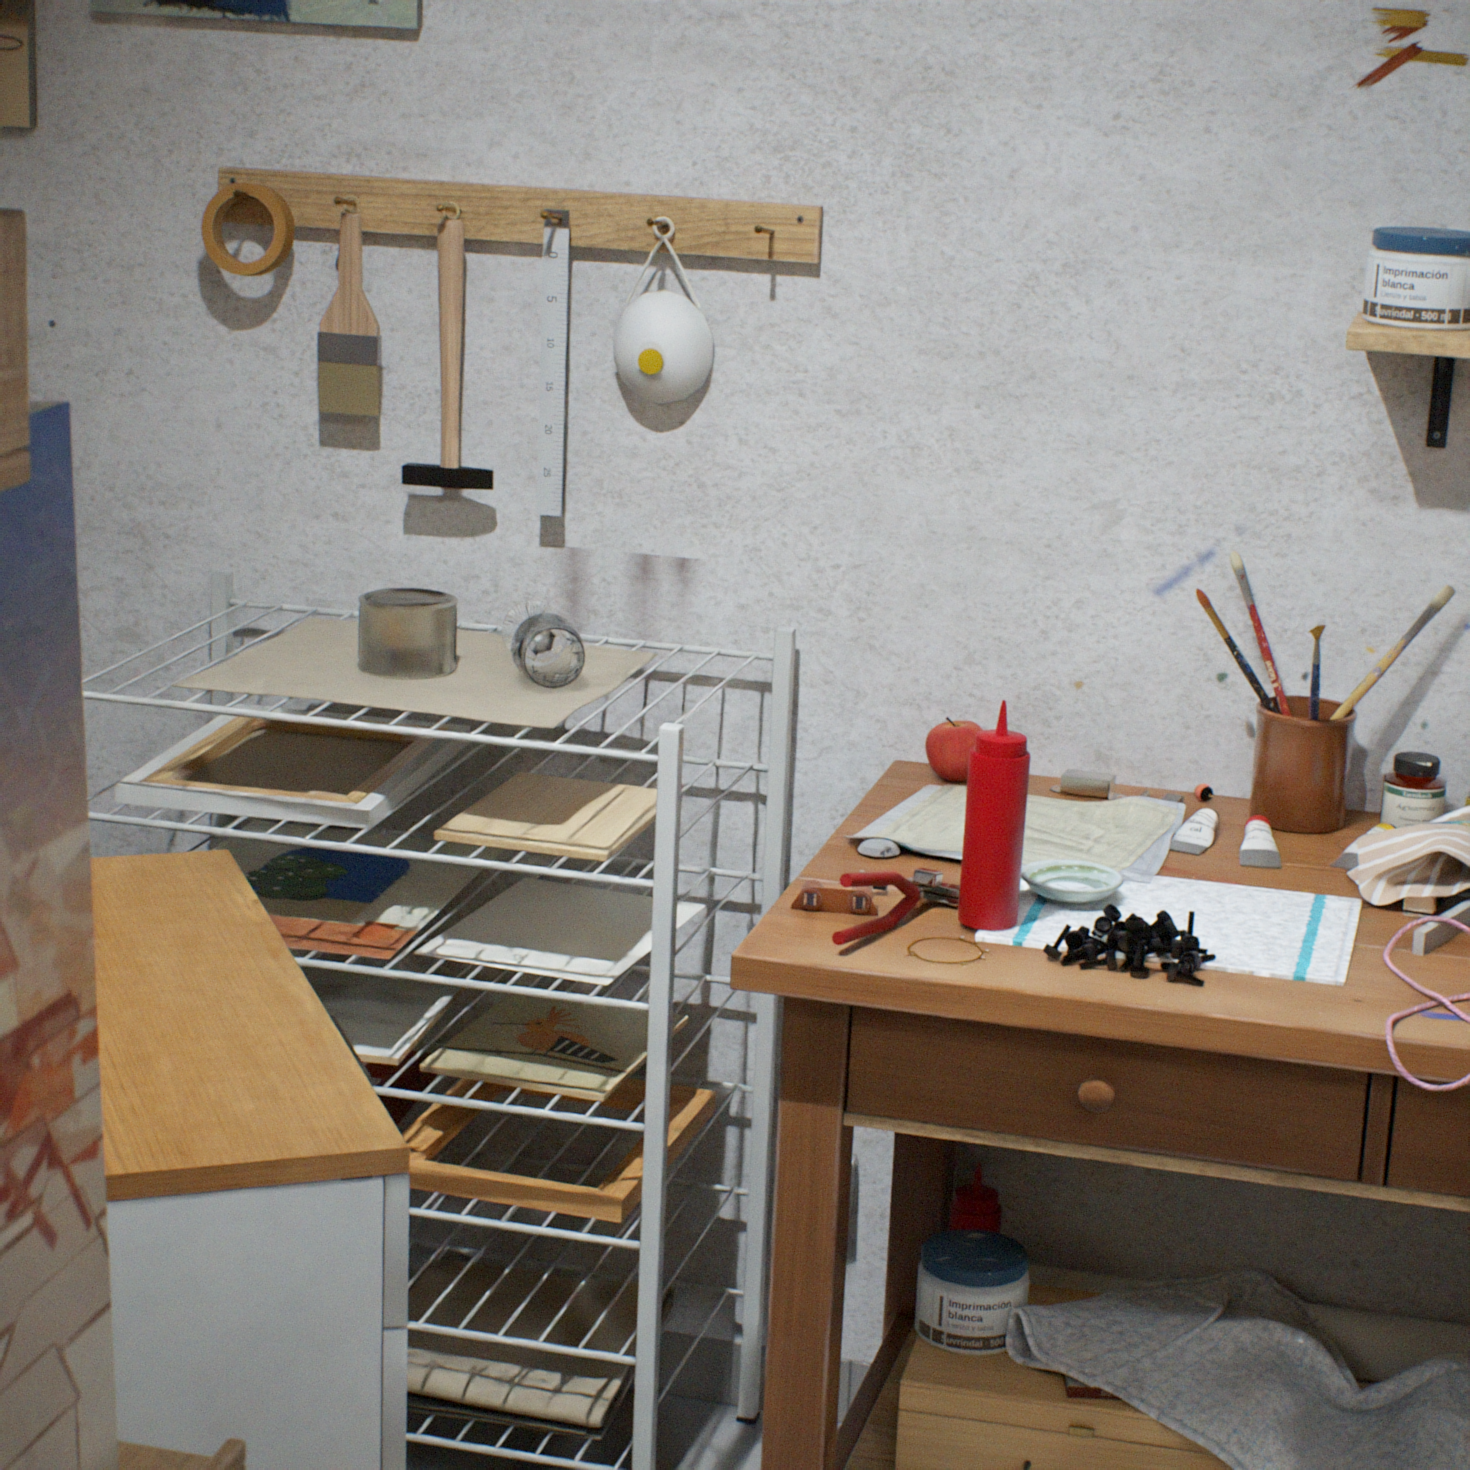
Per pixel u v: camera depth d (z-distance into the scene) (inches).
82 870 63.45
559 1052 124.93
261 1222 89.53
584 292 131.02
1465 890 115.44
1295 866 119.45
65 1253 63.96
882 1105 108.45
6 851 60.18
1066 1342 120.35
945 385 127.97
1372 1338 127.53
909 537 129.93
